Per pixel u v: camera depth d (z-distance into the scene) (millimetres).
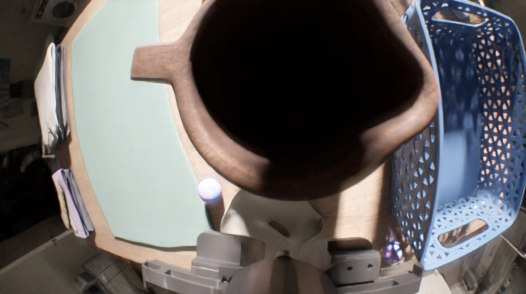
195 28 74
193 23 73
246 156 93
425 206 131
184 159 282
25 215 1774
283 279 55
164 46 80
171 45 78
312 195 70
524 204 438
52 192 2606
